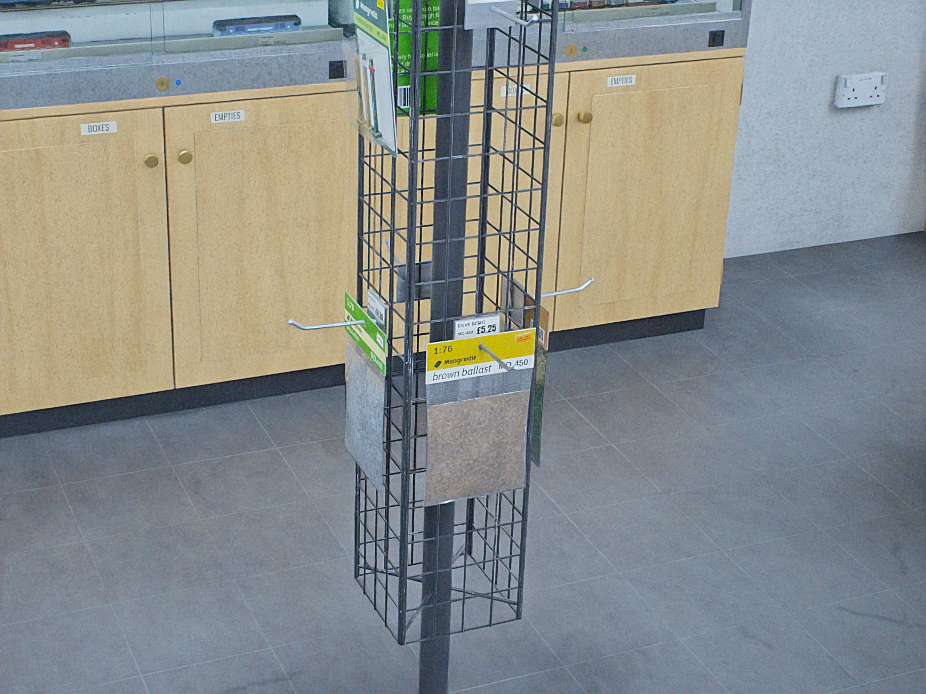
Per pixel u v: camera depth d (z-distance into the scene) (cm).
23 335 339.1
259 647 287.4
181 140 336.0
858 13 442.3
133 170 334.3
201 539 318.0
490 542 320.8
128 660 282.7
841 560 319.4
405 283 193.9
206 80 333.0
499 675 282.6
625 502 336.3
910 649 293.7
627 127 376.8
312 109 344.6
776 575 313.8
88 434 354.0
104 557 311.2
